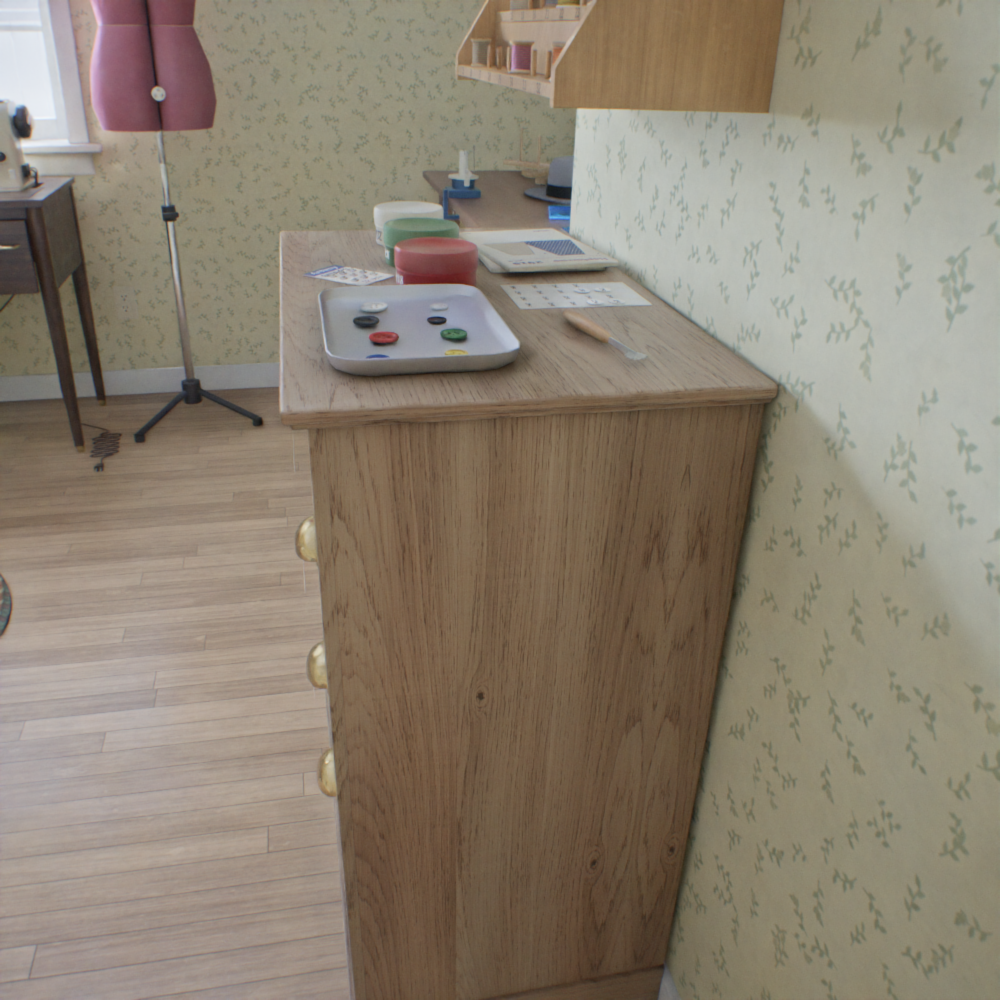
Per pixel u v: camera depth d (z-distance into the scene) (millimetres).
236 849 1443
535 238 1221
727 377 786
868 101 640
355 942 1014
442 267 968
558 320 925
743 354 860
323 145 2969
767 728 867
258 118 2887
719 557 871
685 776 1005
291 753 1642
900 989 679
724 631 917
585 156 1272
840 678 736
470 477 771
